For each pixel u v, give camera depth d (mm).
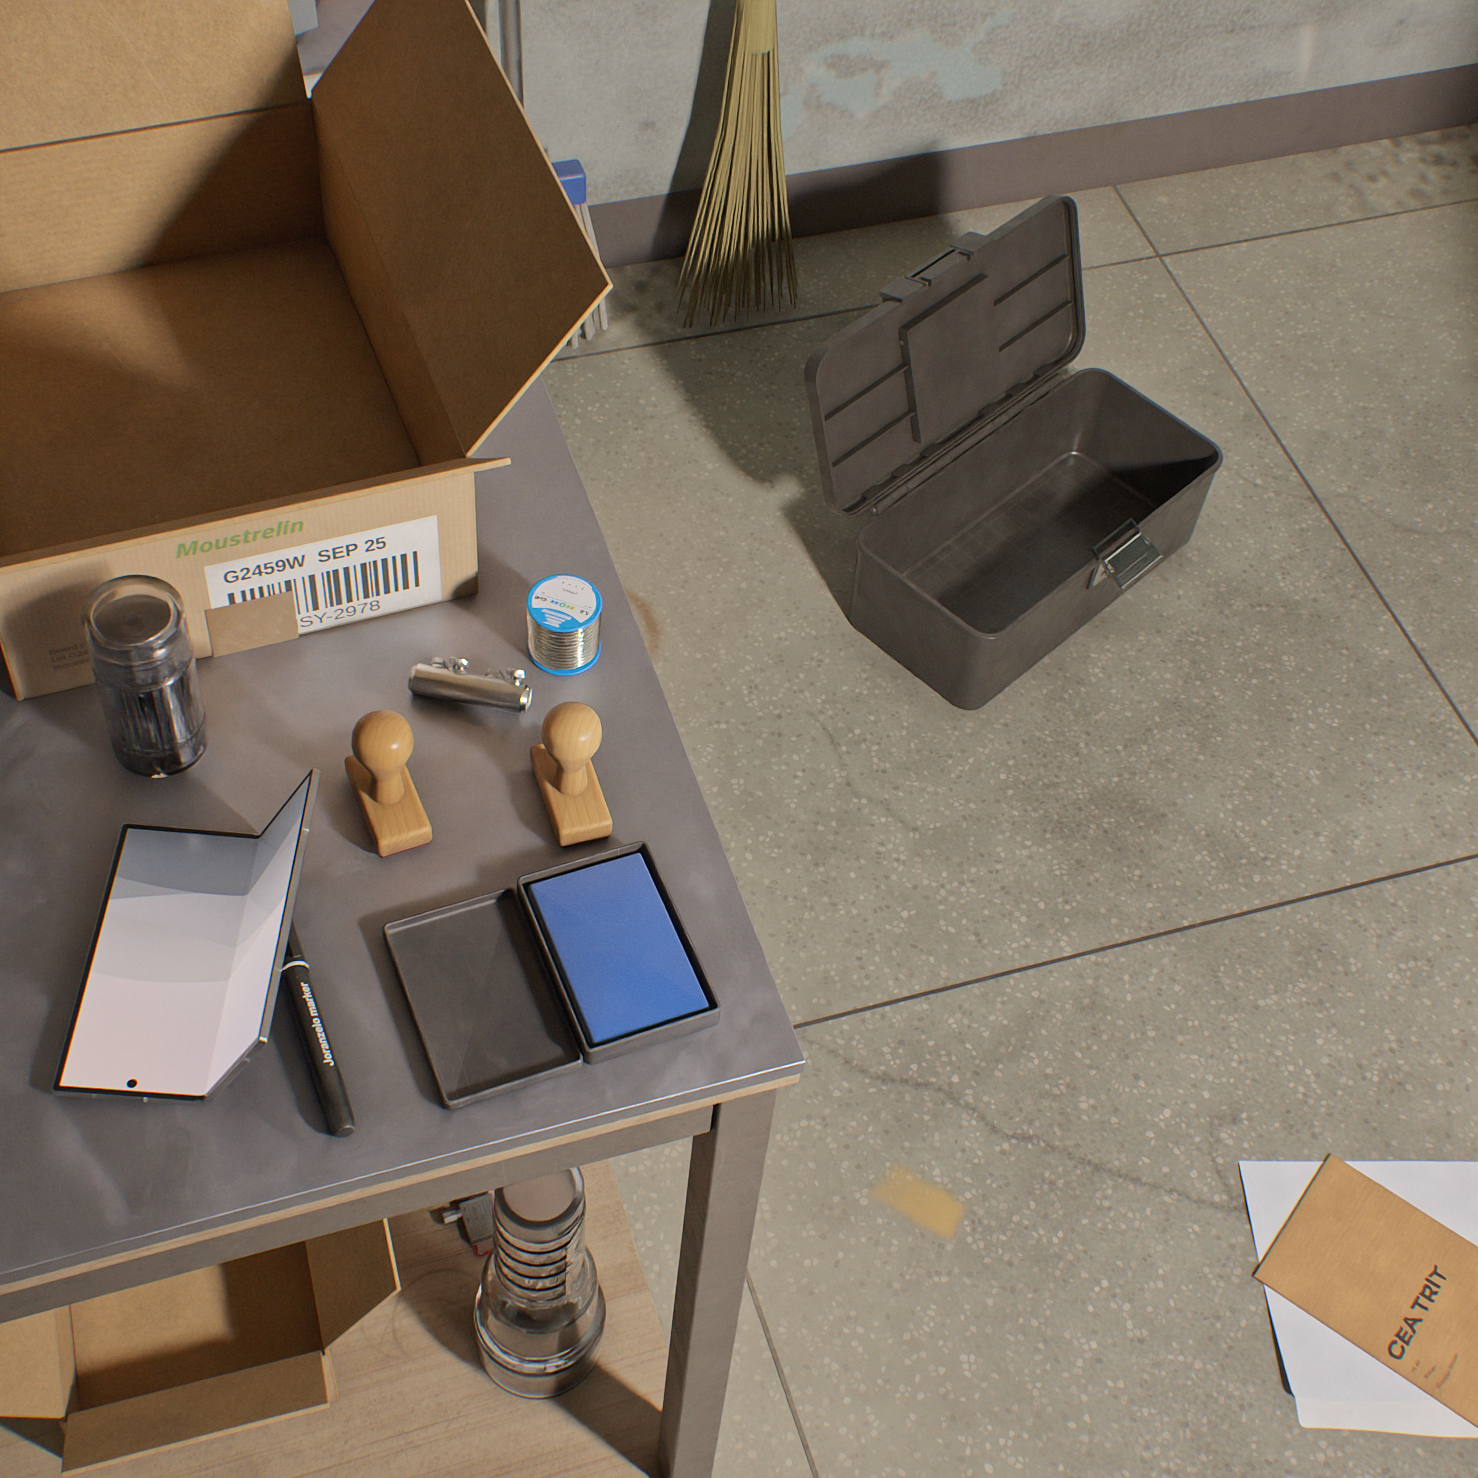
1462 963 2128
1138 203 2806
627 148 2528
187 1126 1055
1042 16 2574
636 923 1127
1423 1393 1859
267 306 1404
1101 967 2095
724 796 2187
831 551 2401
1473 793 2257
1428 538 2476
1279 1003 2085
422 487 1189
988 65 2604
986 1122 1985
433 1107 1070
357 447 1334
